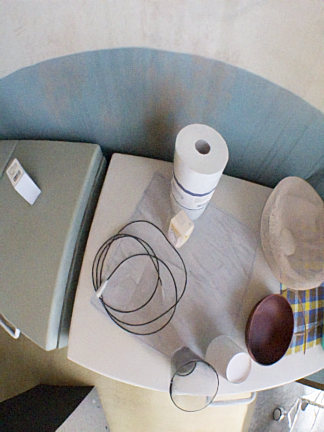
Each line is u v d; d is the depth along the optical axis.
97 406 0.790
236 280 0.420
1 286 0.351
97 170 0.567
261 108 0.379
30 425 0.313
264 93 0.342
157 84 0.403
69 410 0.550
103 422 0.748
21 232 0.416
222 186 0.517
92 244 0.446
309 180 0.517
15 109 0.495
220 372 0.273
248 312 0.389
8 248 0.395
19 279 0.367
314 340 0.334
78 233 0.489
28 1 0.180
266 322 0.369
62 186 0.473
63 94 0.450
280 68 0.274
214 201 0.499
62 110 0.507
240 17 0.222
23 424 0.293
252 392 0.320
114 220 0.471
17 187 0.371
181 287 0.414
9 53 0.289
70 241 0.429
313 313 0.368
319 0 0.099
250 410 0.821
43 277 0.378
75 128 0.578
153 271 0.427
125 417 0.830
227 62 0.314
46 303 0.355
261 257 0.441
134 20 0.271
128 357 0.349
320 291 0.391
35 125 0.575
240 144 0.502
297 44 0.209
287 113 0.357
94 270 0.422
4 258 0.383
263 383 0.311
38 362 0.912
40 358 0.929
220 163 0.312
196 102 0.425
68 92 0.444
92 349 0.350
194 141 0.328
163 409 0.872
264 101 0.360
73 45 0.317
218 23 0.247
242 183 0.524
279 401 0.808
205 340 0.367
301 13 0.150
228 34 0.260
